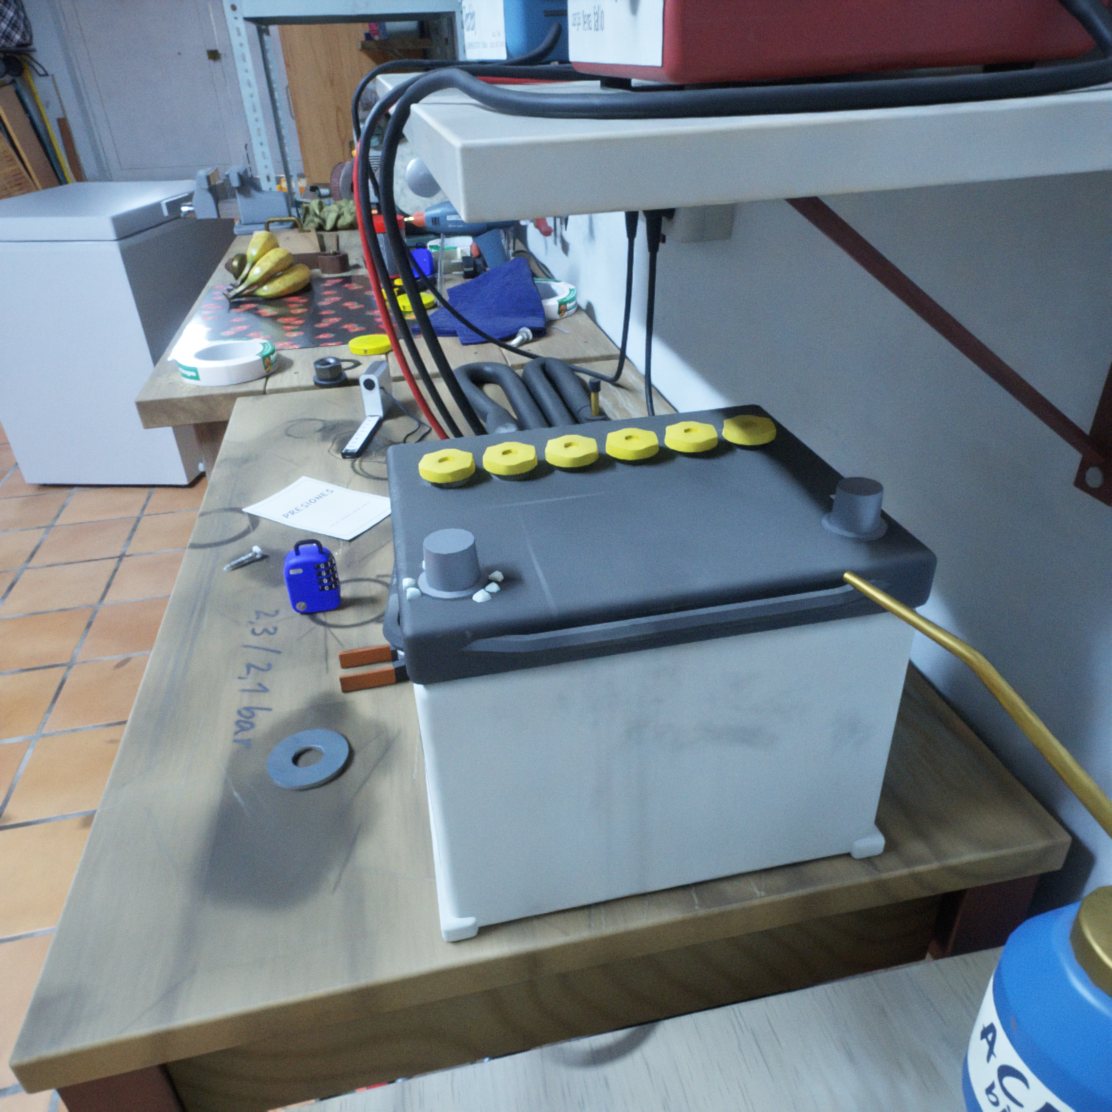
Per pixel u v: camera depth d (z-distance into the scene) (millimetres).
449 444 439
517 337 1155
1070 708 439
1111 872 428
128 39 8205
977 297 465
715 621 311
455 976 377
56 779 1727
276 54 8485
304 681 546
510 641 302
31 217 2450
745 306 762
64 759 1775
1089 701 426
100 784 1709
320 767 474
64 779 1726
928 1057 363
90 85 8310
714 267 820
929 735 483
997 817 432
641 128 228
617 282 1165
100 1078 364
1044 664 452
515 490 390
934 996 385
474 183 219
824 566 324
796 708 356
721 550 337
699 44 273
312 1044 449
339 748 486
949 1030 372
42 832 1610
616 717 338
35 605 2287
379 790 463
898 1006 382
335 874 416
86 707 1915
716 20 271
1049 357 420
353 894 406
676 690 337
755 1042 370
